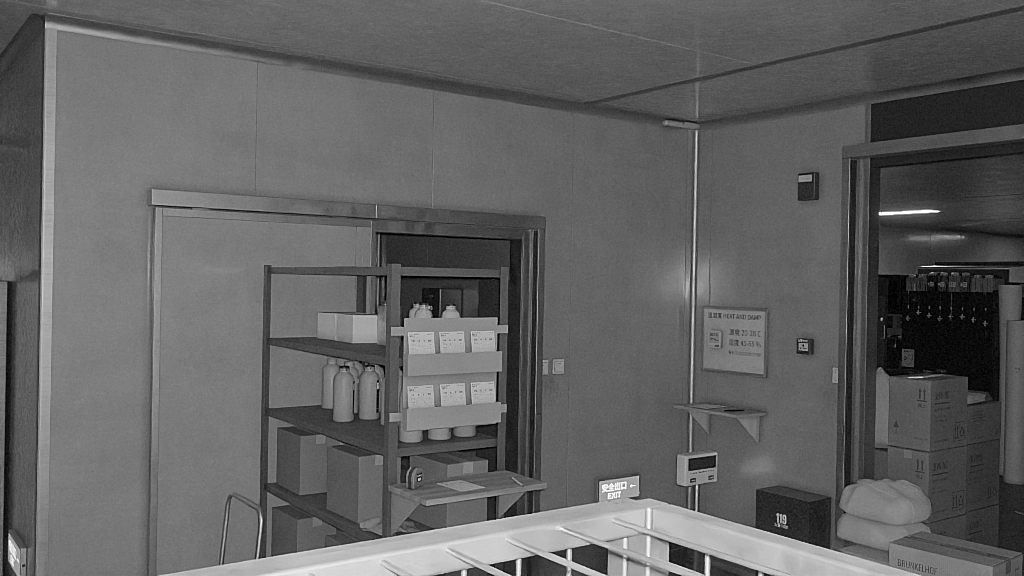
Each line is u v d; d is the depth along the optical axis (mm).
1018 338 8598
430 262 8857
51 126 3853
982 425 5431
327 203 4511
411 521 3524
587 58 4391
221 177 4275
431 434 3453
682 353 6077
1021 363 8591
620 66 4540
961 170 8253
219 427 4229
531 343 5310
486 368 3414
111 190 3995
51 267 3860
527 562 5312
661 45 4126
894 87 4898
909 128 4903
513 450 5328
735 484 5819
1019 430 8594
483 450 5703
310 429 3790
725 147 5921
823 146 5331
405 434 3380
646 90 5085
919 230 15698
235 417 4272
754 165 5731
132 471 4062
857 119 5155
